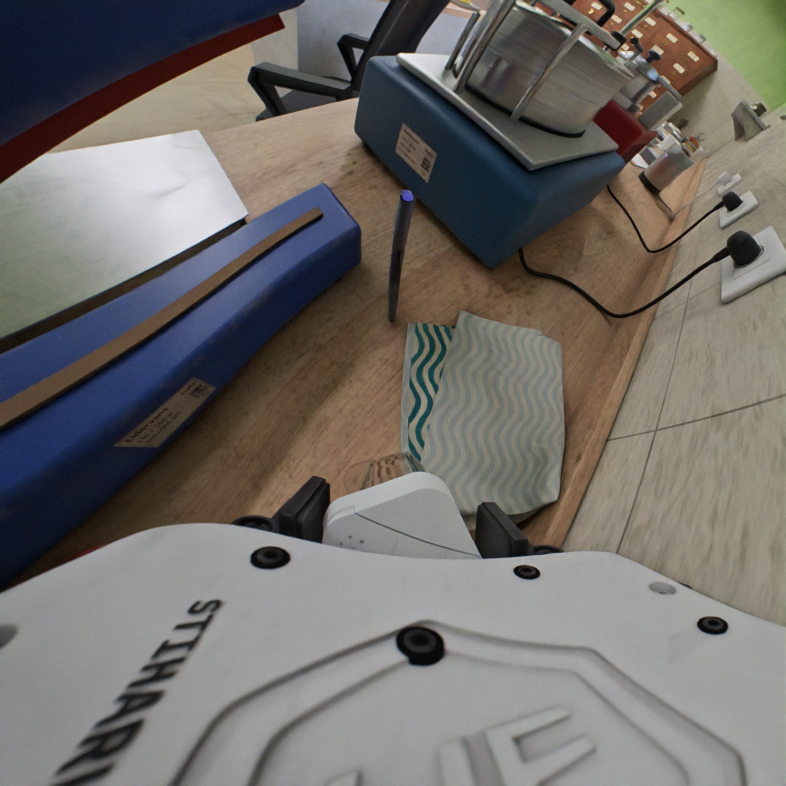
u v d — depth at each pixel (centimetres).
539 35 14.7
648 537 14.4
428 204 25.4
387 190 24.4
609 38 22.7
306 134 16.3
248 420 9.4
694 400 20.9
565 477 22.6
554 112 23.1
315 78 27.2
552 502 20.6
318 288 15.5
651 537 14.2
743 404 16.7
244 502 7.1
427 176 22.8
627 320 41.8
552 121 24.3
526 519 21.7
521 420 26.1
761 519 10.4
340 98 35.6
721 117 218.9
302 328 15.0
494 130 19.7
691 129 240.0
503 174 20.8
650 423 23.0
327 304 17.3
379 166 24.2
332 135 19.3
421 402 20.7
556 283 37.8
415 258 25.0
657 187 80.2
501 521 8.4
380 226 22.9
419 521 6.5
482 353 26.0
